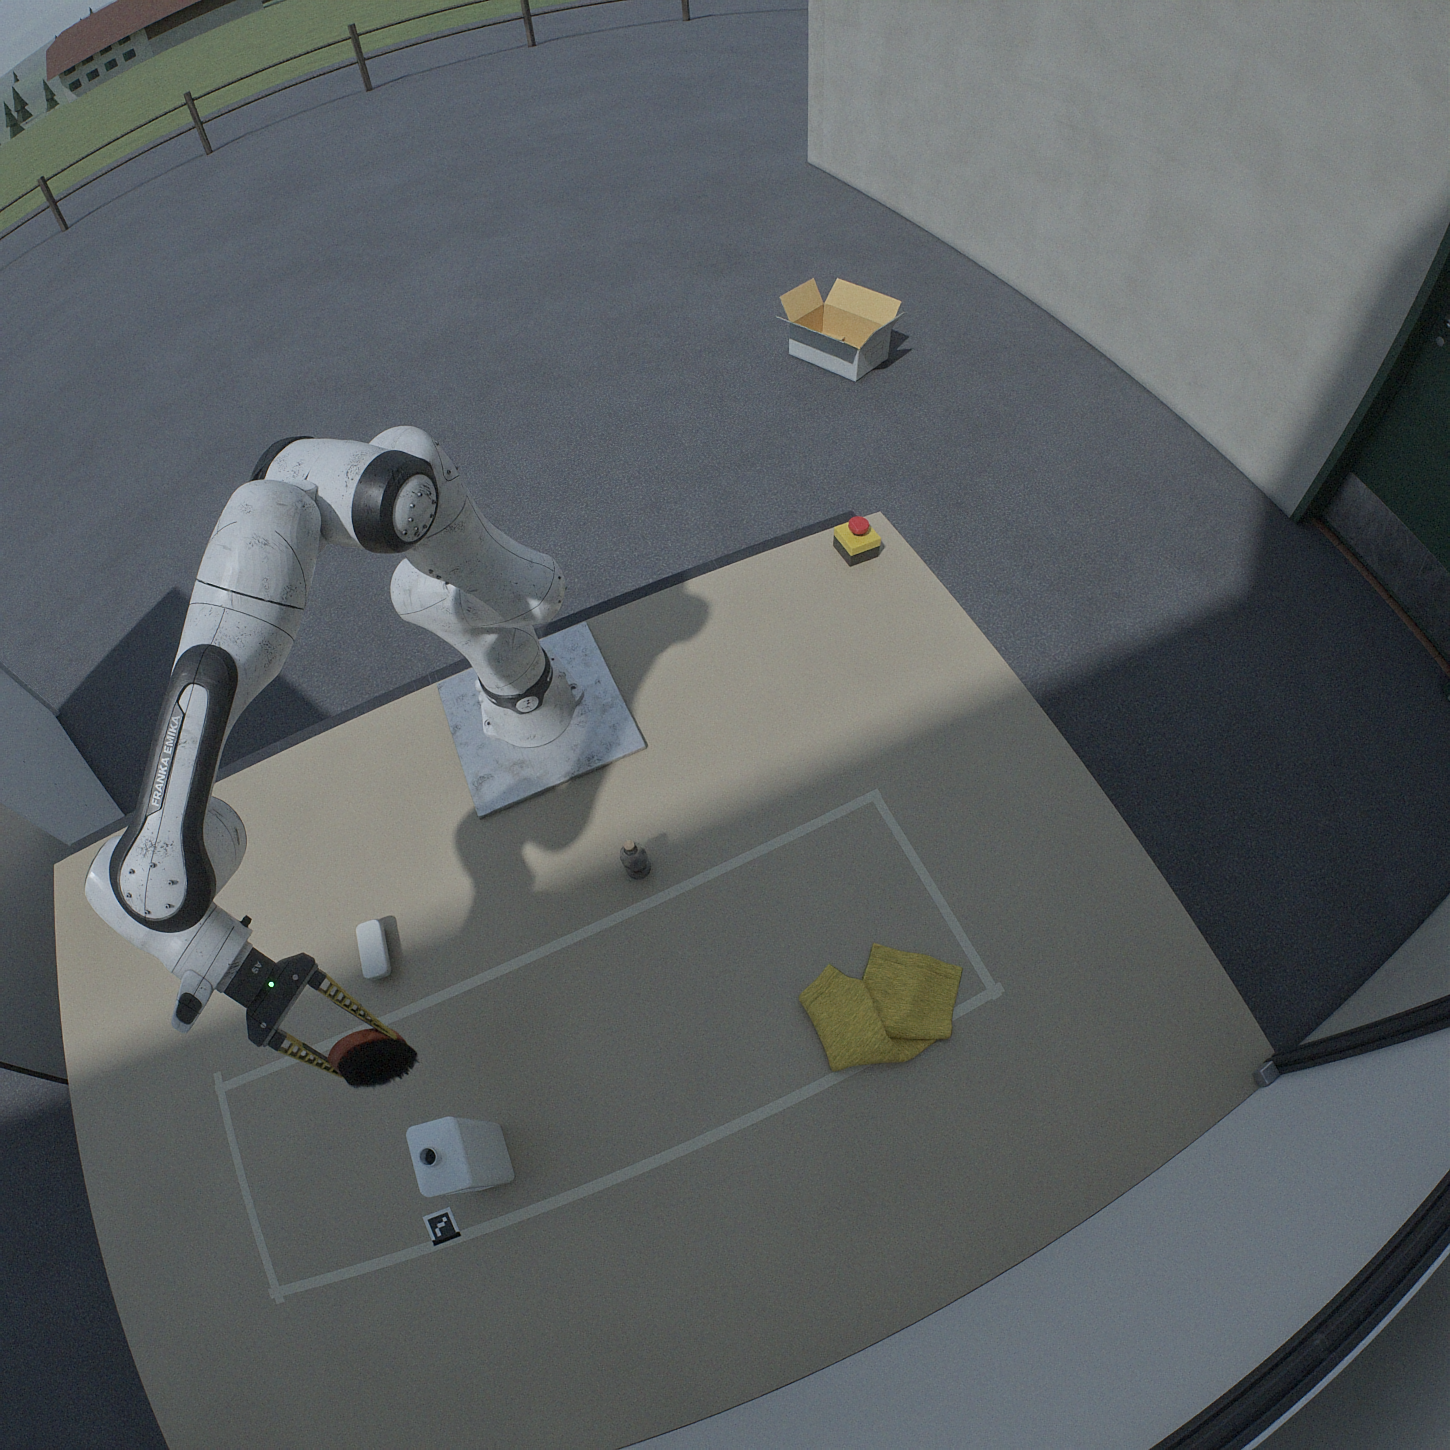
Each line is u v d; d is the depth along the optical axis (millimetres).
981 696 1306
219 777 1307
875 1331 830
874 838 1187
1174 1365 404
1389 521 2165
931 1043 1017
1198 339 2511
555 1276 885
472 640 1069
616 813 1231
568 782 1263
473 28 7367
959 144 3105
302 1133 983
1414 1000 1209
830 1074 1013
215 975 641
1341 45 1198
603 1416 783
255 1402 760
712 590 1453
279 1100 1008
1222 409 2573
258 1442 724
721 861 1181
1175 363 2685
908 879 1150
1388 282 1620
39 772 1572
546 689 1210
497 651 1097
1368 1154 506
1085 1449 359
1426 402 1801
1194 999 1019
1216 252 2207
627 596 1460
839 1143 964
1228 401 2525
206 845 584
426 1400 787
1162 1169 888
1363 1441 293
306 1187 942
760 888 1157
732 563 1489
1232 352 2389
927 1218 903
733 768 1261
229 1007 1082
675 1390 801
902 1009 1029
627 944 1122
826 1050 1012
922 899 1133
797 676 1345
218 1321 823
